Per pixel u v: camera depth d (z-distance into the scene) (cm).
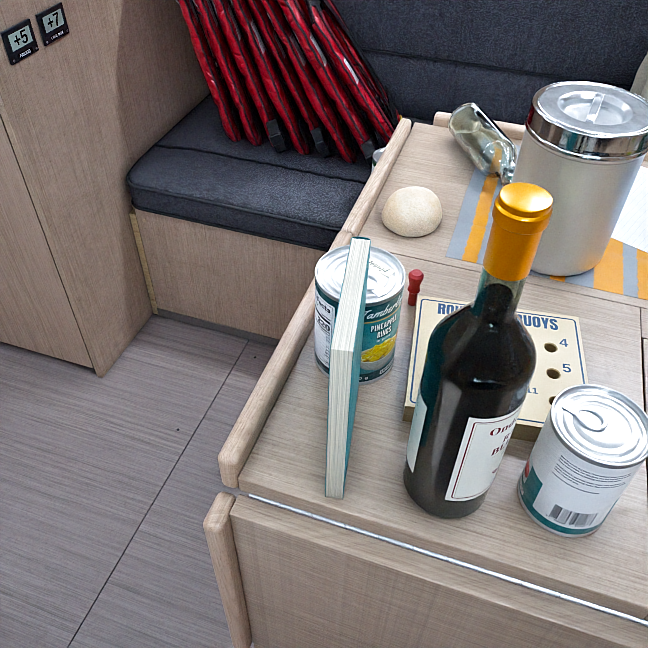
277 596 65.0
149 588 119.1
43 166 118.4
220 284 155.8
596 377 64.4
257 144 148.2
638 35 137.8
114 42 129.7
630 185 68.0
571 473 46.5
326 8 134.4
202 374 157.7
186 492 133.8
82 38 120.3
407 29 152.2
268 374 61.1
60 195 124.9
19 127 110.3
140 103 143.7
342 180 139.7
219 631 113.7
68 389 153.5
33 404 150.0
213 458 140.0
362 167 142.6
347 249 61.1
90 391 153.1
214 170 141.0
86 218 134.7
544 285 74.8
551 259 73.2
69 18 115.7
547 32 142.9
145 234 152.6
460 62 153.6
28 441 142.4
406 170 93.2
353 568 54.6
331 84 126.1
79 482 135.1
